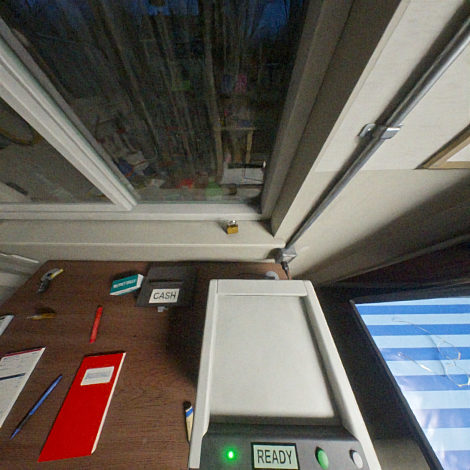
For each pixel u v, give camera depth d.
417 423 0.339
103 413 0.362
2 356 0.448
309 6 0.184
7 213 0.505
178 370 0.426
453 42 0.119
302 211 0.341
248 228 0.491
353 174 0.229
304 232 0.428
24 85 0.244
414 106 0.153
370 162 0.229
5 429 0.351
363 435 0.223
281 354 0.313
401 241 0.472
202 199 0.800
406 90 0.155
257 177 0.865
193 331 0.493
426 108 0.168
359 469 0.203
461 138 0.190
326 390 0.275
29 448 0.332
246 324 0.352
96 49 3.428
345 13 0.159
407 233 0.425
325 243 0.493
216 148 1.761
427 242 0.477
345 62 0.166
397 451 0.695
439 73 0.132
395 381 0.387
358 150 0.212
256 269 0.652
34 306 0.551
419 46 0.129
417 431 0.350
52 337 0.483
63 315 0.529
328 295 1.216
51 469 0.313
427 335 0.453
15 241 0.461
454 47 0.120
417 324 0.474
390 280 1.023
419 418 0.340
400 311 0.501
